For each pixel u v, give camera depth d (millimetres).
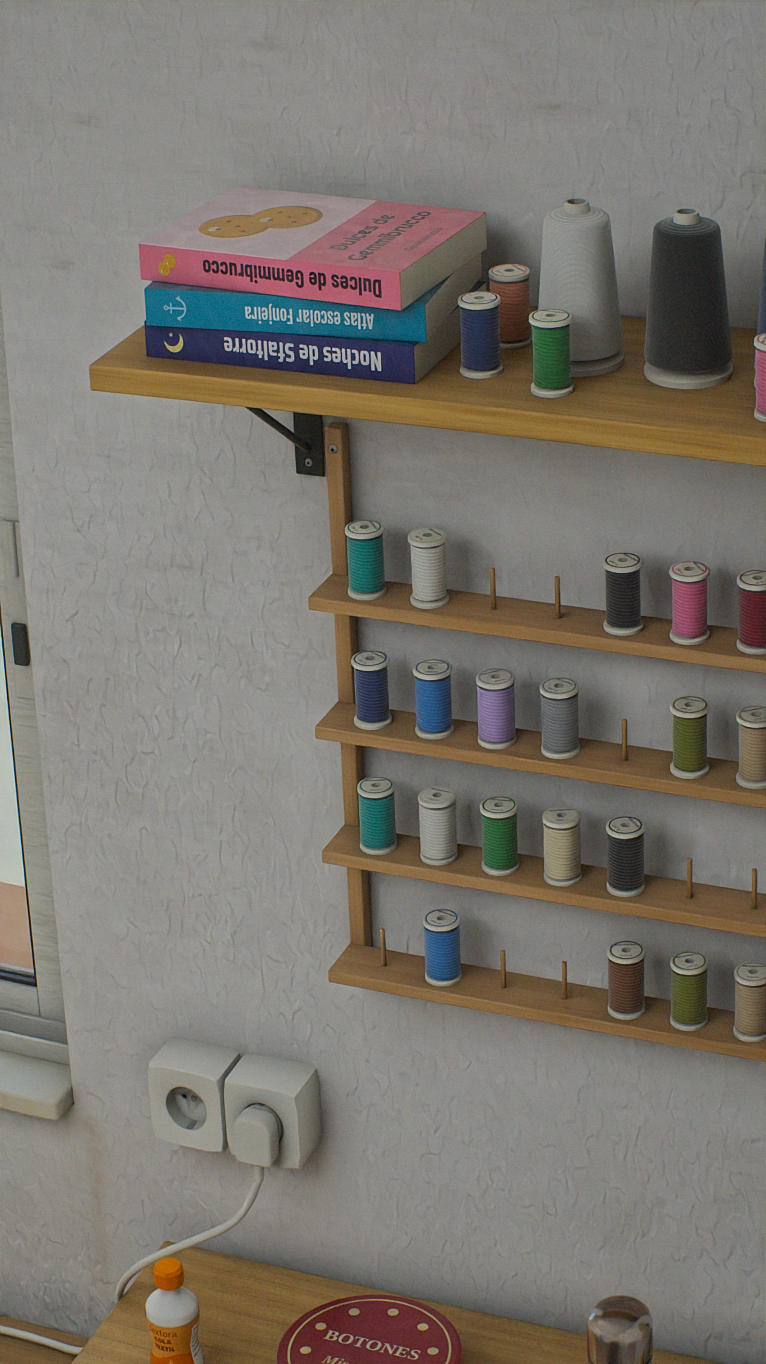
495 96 2134
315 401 2052
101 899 2543
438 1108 2481
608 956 2302
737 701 2234
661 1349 2482
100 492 2393
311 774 2410
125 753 2477
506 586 2277
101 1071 2613
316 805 2419
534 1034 2416
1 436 2495
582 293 2027
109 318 2331
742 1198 2394
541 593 2267
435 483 2269
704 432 1945
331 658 2363
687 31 2058
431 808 2314
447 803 2310
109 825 2511
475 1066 2451
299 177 2221
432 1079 2473
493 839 2299
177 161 2256
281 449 2312
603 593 2246
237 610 2382
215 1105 2518
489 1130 2469
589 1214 2460
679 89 2077
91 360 2351
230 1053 2540
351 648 2334
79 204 2304
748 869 2282
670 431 1954
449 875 2317
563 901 2284
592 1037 2395
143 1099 2606
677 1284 2451
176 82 2232
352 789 2380
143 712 2454
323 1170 2554
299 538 2335
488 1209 2499
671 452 1959
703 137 2083
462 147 2159
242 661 2397
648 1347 1998
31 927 2680
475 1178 2493
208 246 2083
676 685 2250
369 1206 2549
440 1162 2501
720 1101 2368
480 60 2129
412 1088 2484
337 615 2327
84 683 2468
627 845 2255
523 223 2162
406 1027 2464
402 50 2150
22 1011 2716
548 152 2134
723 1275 2429
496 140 2147
